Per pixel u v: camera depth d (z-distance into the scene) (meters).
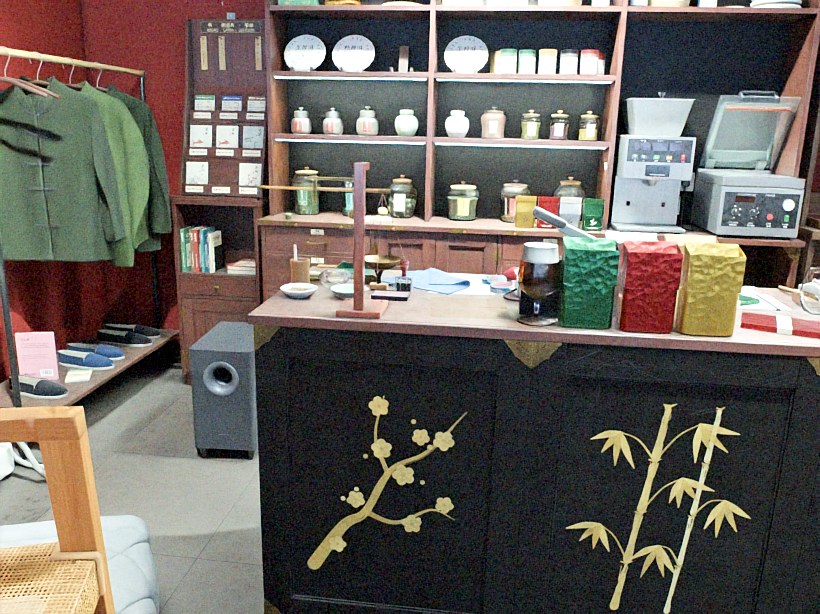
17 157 2.567
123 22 3.245
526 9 2.770
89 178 2.559
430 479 1.534
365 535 1.591
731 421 1.413
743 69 2.944
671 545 1.499
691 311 1.385
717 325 1.386
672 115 2.759
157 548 2.061
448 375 1.468
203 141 3.226
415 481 1.540
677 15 2.783
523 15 2.889
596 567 1.535
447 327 1.433
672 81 2.993
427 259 2.944
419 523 1.564
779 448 1.414
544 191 3.179
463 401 1.478
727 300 1.372
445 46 3.079
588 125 2.927
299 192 3.143
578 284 1.406
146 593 1.557
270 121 3.010
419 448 1.519
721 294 1.370
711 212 2.826
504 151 3.158
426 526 1.564
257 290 3.171
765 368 1.371
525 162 3.158
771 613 1.501
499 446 1.486
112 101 2.678
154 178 2.938
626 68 3.004
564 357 1.418
